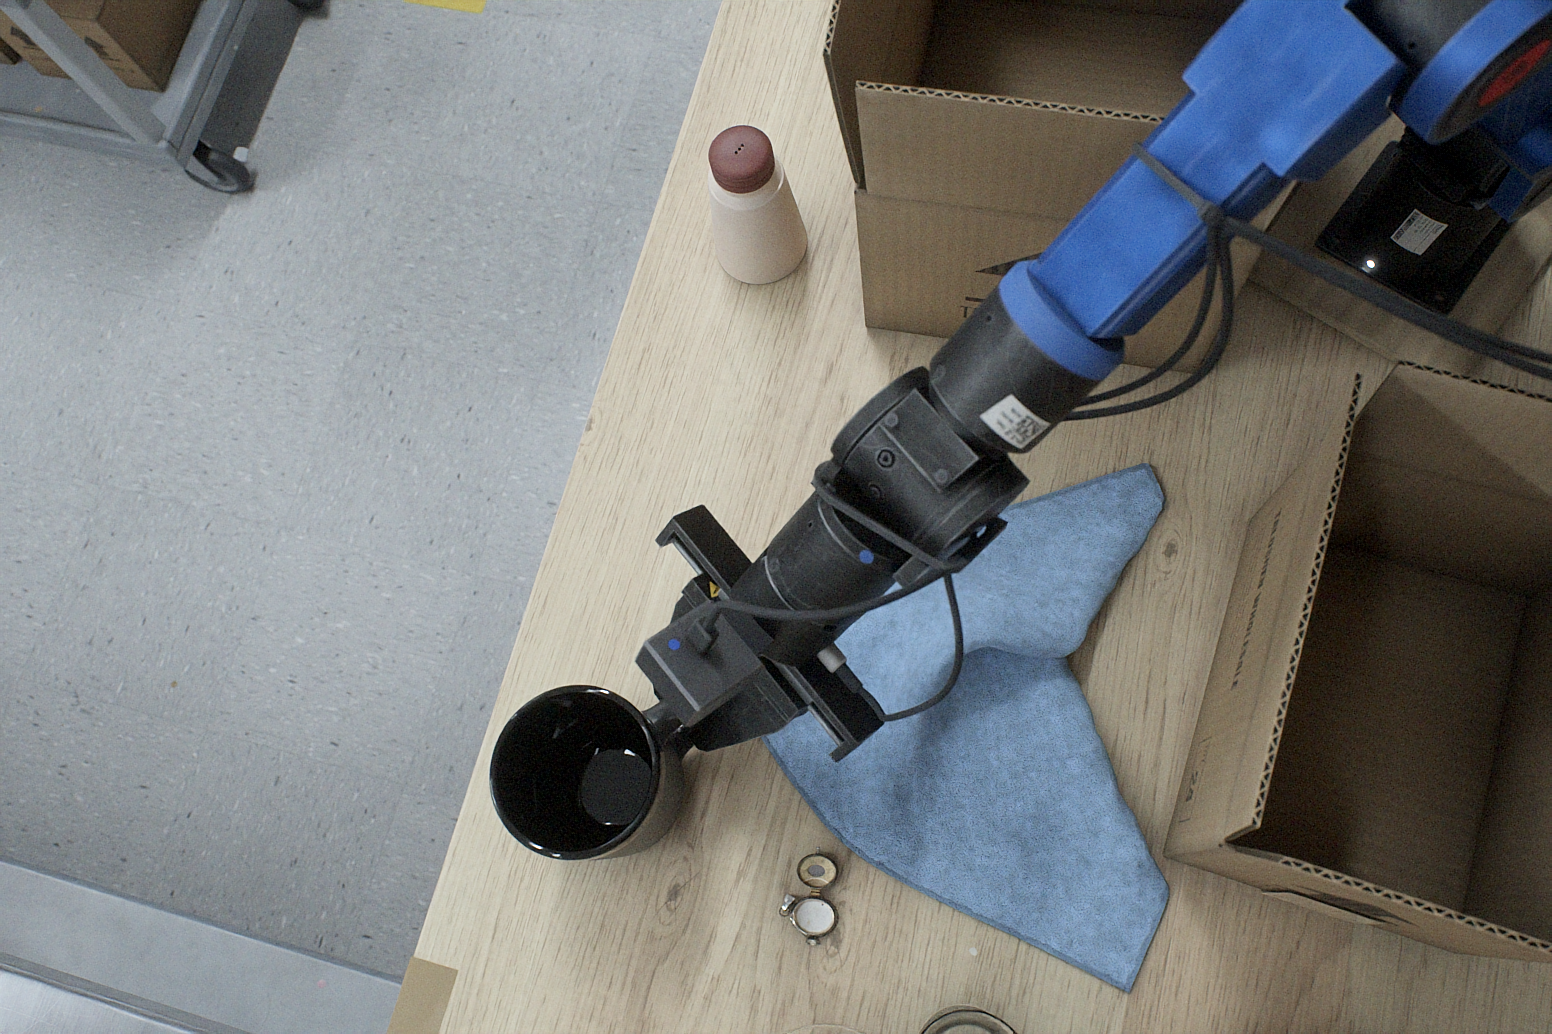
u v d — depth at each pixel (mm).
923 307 757
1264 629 604
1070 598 713
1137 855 683
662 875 721
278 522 1806
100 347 1922
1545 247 756
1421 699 696
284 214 1951
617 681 756
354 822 1671
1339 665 706
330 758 1699
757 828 723
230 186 1954
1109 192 461
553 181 1911
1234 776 573
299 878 1659
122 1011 736
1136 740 712
